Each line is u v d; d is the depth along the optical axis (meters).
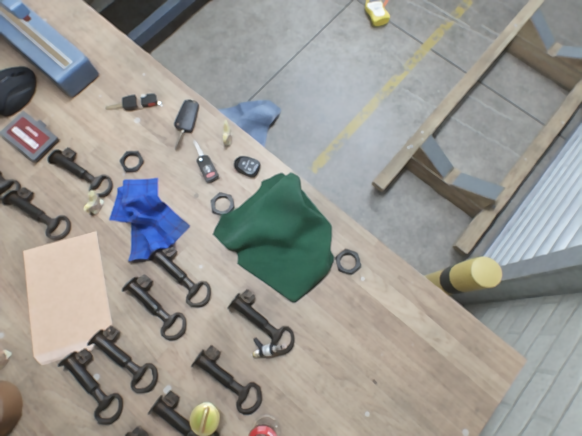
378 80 1.902
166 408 0.660
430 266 1.637
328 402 0.685
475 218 1.589
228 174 0.810
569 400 0.737
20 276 0.749
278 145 1.800
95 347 0.711
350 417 0.678
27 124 0.827
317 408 0.682
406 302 0.735
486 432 0.880
